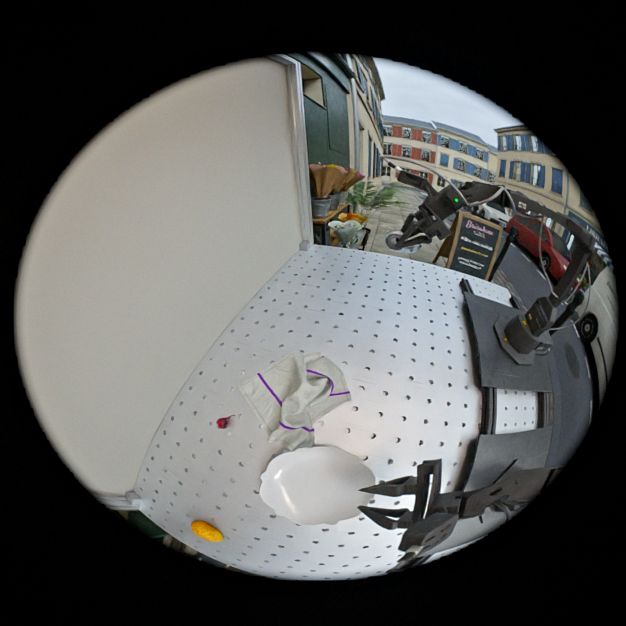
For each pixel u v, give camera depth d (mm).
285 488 201
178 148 140
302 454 248
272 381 369
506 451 145
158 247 229
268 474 214
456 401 298
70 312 94
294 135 372
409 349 408
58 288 64
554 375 685
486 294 541
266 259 574
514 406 240
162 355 292
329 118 888
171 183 184
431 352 396
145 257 212
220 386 360
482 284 587
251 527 118
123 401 189
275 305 536
